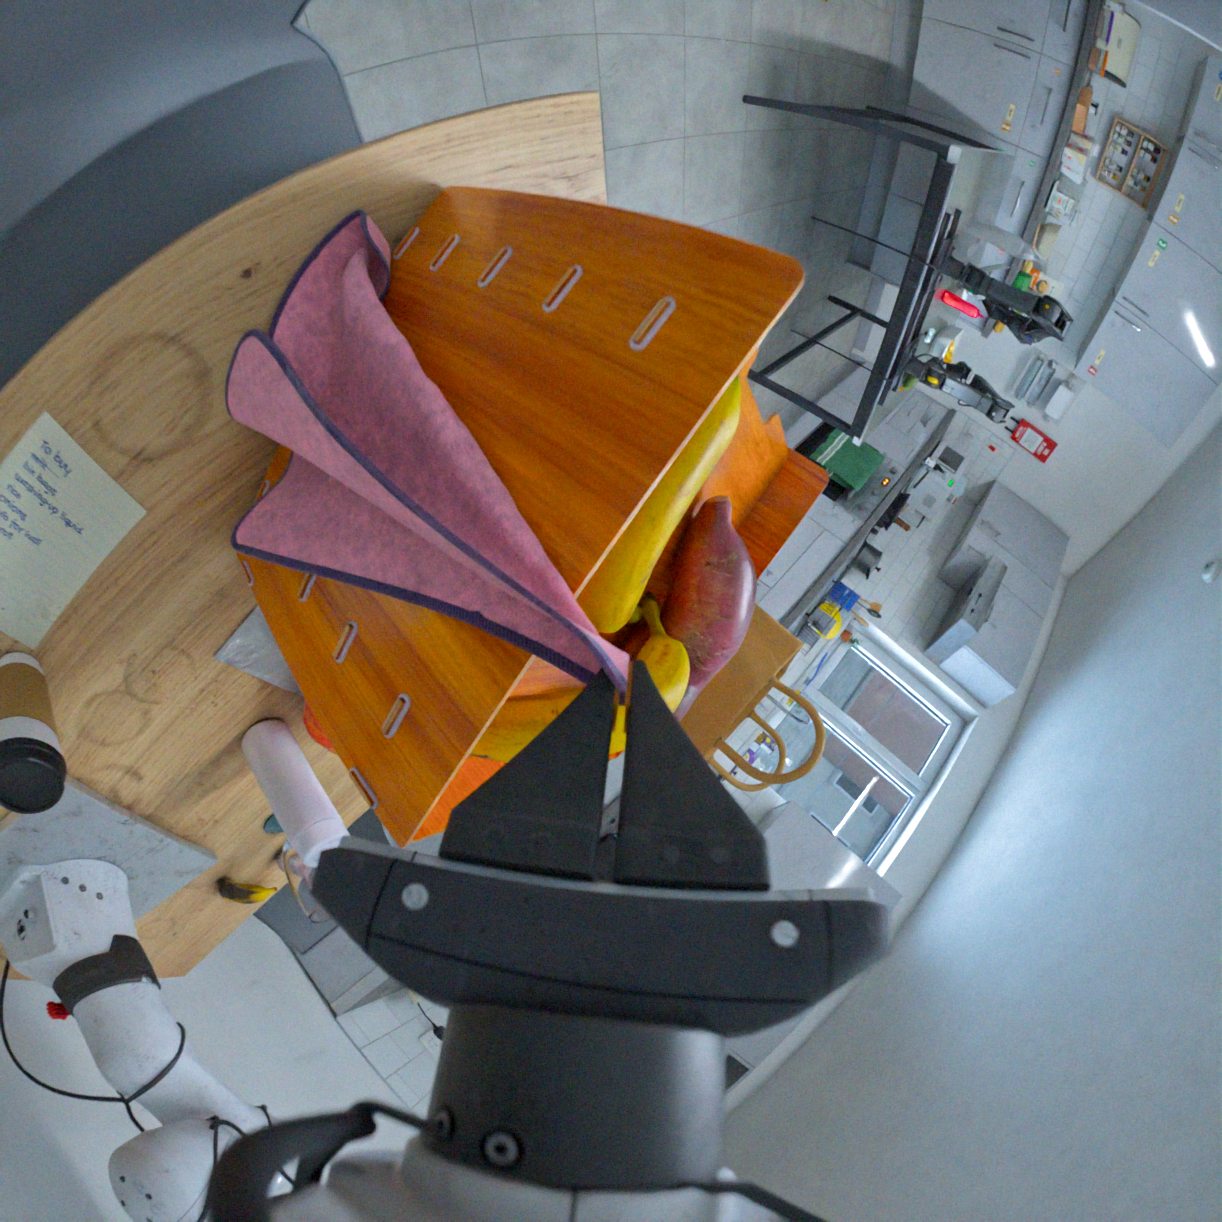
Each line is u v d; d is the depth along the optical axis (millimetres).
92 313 144
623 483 177
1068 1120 400
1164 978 472
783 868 1888
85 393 166
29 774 157
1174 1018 362
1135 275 1144
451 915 87
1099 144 876
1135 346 1370
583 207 198
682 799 119
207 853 458
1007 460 2718
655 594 365
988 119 1066
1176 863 677
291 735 457
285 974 865
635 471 176
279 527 245
